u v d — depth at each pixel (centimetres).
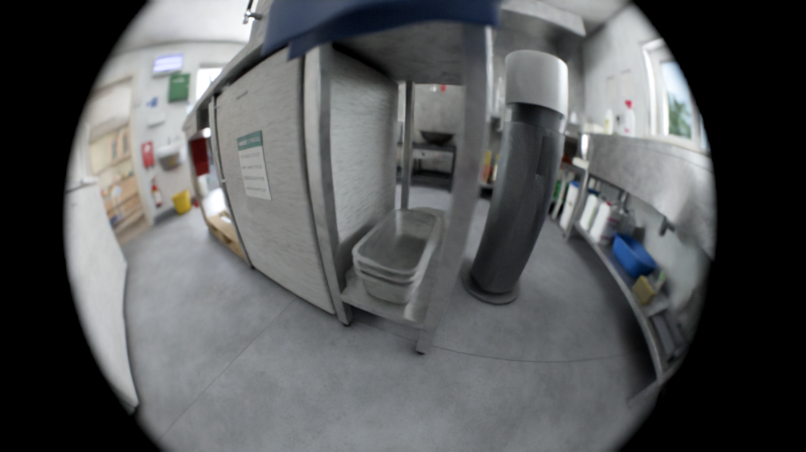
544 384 30.6
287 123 32.8
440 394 37.1
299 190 39.1
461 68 46.1
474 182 24.3
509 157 51.7
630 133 34.7
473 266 78.7
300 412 28.9
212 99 41.2
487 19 10.2
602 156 62.1
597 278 67.2
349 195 55.7
